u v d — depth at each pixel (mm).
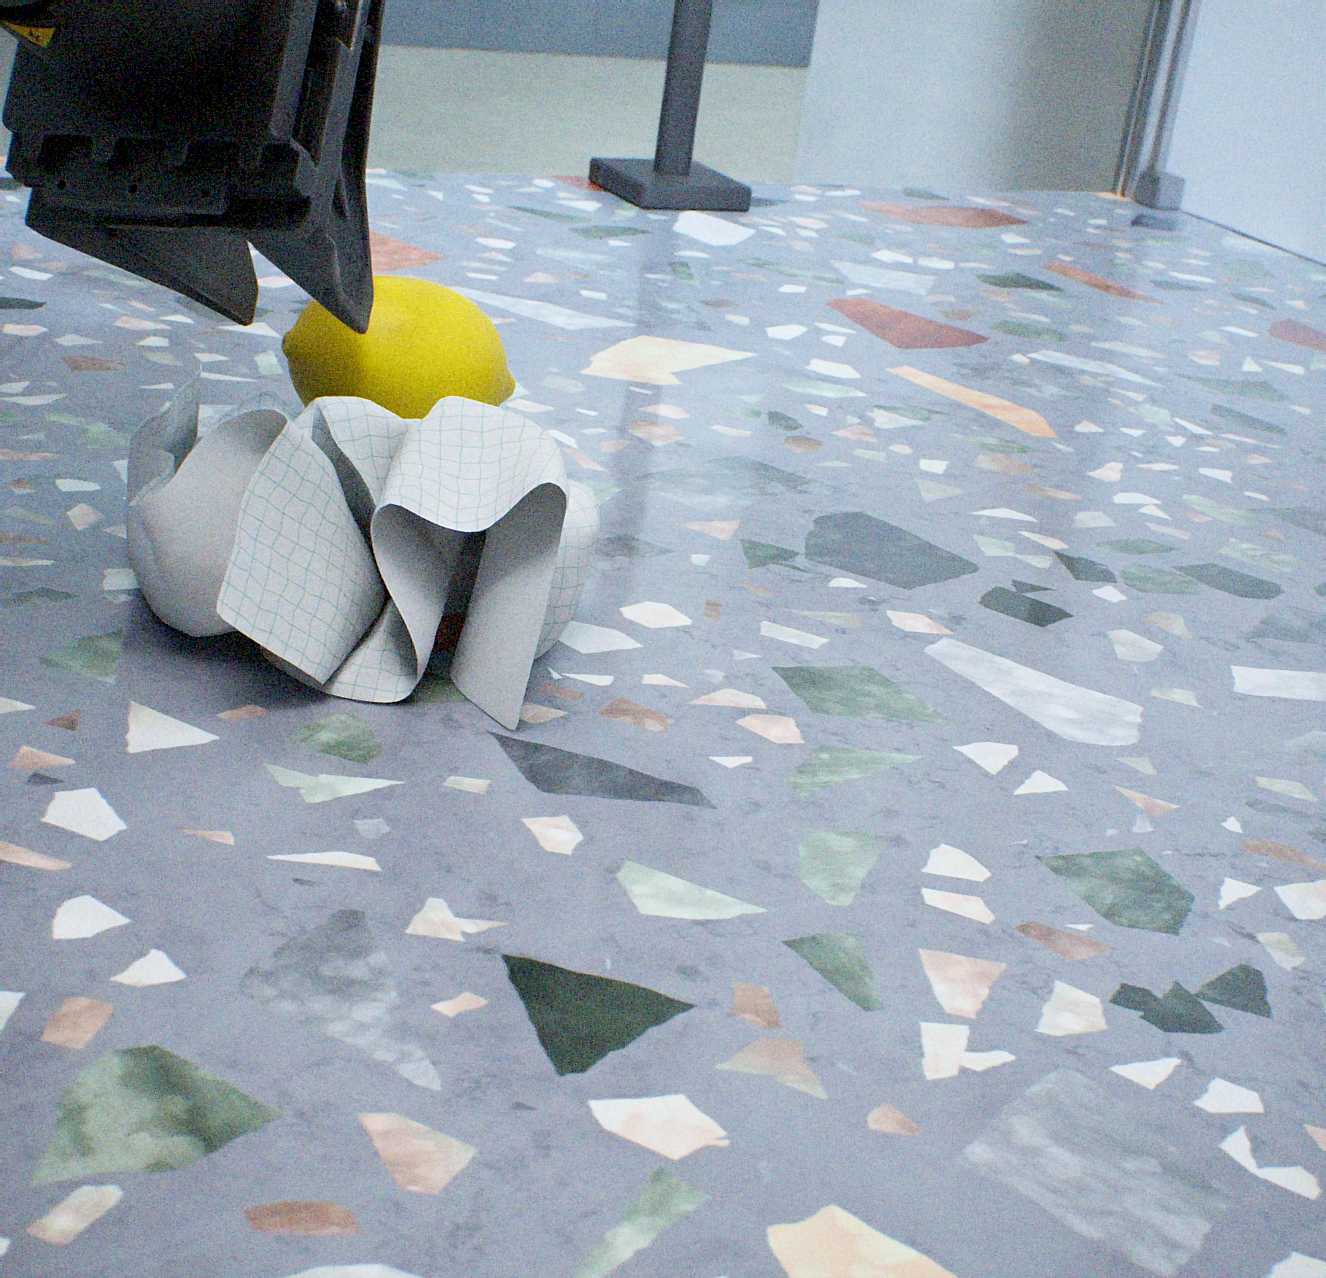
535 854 495
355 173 629
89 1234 360
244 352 808
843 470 775
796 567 682
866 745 571
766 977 461
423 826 500
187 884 464
